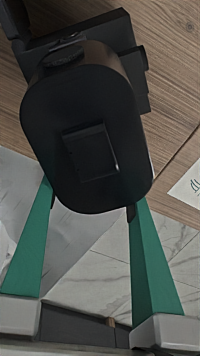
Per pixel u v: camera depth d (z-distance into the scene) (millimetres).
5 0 178
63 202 148
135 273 139
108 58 124
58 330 1559
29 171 443
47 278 586
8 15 181
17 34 187
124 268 1561
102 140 124
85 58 118
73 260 559
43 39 209
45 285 599
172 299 121
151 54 251
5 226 504
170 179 327
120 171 139
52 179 140
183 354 111
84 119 123
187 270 1591
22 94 266
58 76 113
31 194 467
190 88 269
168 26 240
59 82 114
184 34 243
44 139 128
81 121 124
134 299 134
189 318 114
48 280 590
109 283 1628
